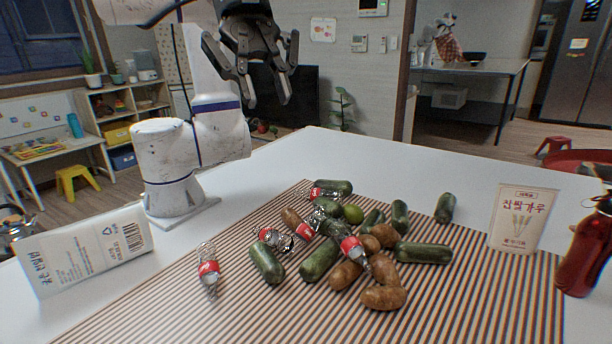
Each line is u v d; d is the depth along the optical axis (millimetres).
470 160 1383
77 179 3286
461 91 4160
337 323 671
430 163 1371
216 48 399
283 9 2871
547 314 675
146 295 762
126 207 830
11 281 828
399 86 2505
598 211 640
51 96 2964
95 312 724
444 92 4263
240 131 1041
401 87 2499
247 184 1260
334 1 2569
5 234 1639
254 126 3164
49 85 2930
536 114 4677
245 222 1020
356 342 631
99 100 3077
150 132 935
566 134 3900
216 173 1363
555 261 813
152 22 540
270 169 1379
